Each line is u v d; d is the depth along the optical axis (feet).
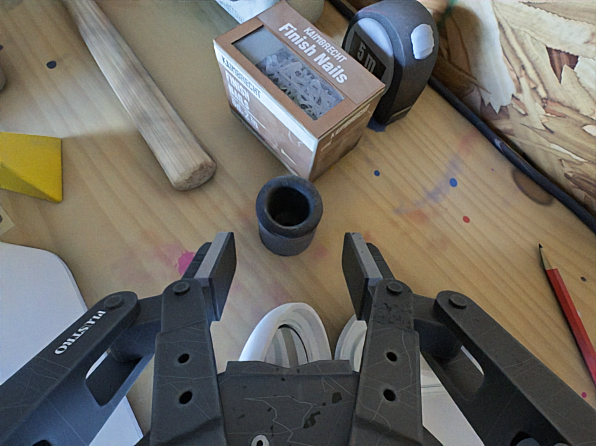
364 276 0.305
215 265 0.320
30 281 0.435
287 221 0.583
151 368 0.507
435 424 0.443
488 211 0.655
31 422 0.171
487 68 0.658
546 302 0.595
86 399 0.210
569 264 0.626
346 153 0.665
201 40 0.763
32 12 0.754
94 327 0.230
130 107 0.599
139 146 0.648
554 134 0.629
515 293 0.597
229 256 0.383
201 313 0.246
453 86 0.751
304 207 0.516
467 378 0.259
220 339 0.530
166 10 0.789
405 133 0.710
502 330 0.234
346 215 0.628
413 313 0.251
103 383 0.248
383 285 0.287
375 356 0.191
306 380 0.194
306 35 0.518
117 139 0.650
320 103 0.601
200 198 0.617
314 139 0.456
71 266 0.553
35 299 0.424
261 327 0.324
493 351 0.215
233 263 0.410
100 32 0.648
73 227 0.578
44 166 0.576
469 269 0.607
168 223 0.594
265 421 0.169
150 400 0.491
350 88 0.485
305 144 0.492
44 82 0.686
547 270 0.605
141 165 0.633
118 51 0.633
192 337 0.203
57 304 0.459
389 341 0.203
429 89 0.762
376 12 0.543
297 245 0.500
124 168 0.628
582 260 0.632
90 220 0.585
